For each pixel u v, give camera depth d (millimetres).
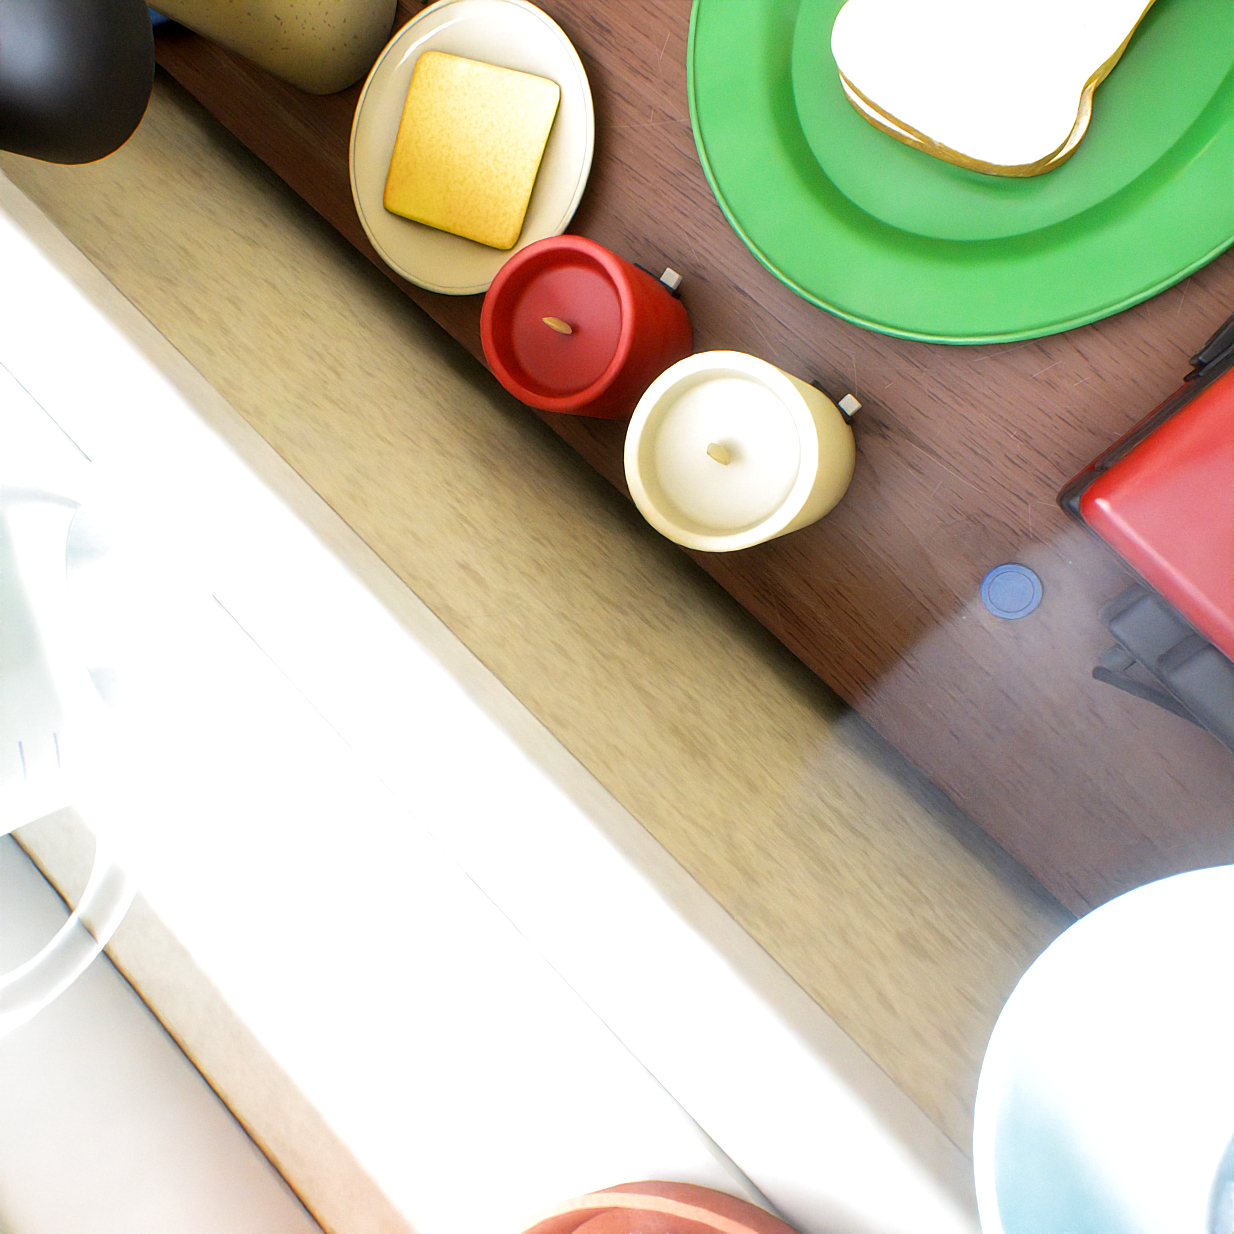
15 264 234
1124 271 355
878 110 376
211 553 222
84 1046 238
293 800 224
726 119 405
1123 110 358
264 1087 244
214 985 246
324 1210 242
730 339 440
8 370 246
